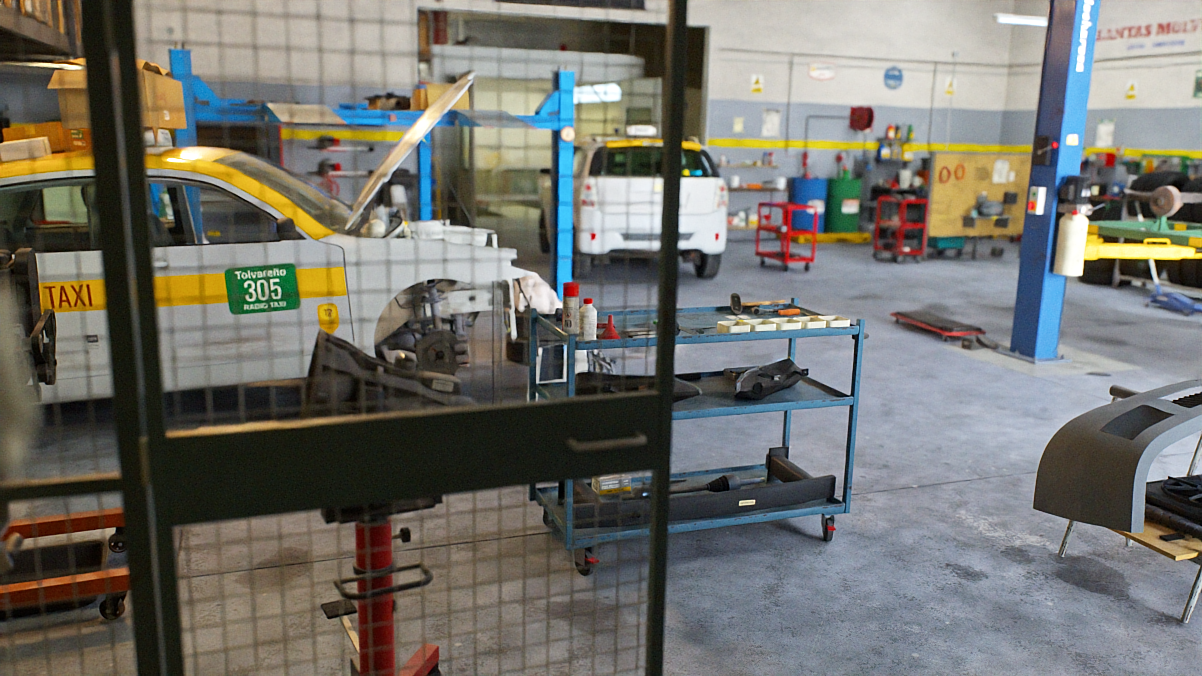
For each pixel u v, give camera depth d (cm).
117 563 375.4
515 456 181.6
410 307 554.9
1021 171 1392.7
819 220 1561.5
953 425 582.9
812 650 324.0
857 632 336.4
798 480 414.1
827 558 394.9
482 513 432.6
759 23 1528.4
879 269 1266.4
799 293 1058.0
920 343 814.3
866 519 436.2
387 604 250.9
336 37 1318.7
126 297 154.4
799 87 1575.5
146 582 164.5
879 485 479.3
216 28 1266.2
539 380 522.0
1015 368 732.8
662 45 2418.2
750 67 1538.5
